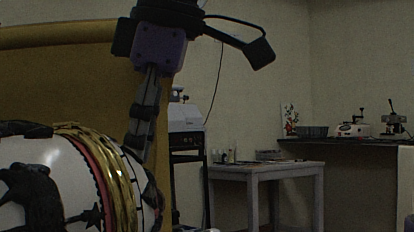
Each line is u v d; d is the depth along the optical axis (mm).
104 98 1582
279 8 3811
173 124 2686
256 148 3846
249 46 435
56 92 1523
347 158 4034
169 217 1718
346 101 3942
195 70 3359
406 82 3521
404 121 3436
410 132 3577
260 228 3908
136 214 307
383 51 3607
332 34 3913
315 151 4260
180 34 414
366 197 3962
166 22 407
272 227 3998
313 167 3539
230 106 3615
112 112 1601
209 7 3353
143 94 427
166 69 424
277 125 3967
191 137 2786
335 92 4004
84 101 1561
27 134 278
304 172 3480
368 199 3951
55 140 292
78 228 276
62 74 1517
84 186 284
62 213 258
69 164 282
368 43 3688
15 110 1488
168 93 1659
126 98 1606
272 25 3785
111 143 320
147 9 406
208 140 3523
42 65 1488
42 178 256
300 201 4270
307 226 4376
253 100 3758
